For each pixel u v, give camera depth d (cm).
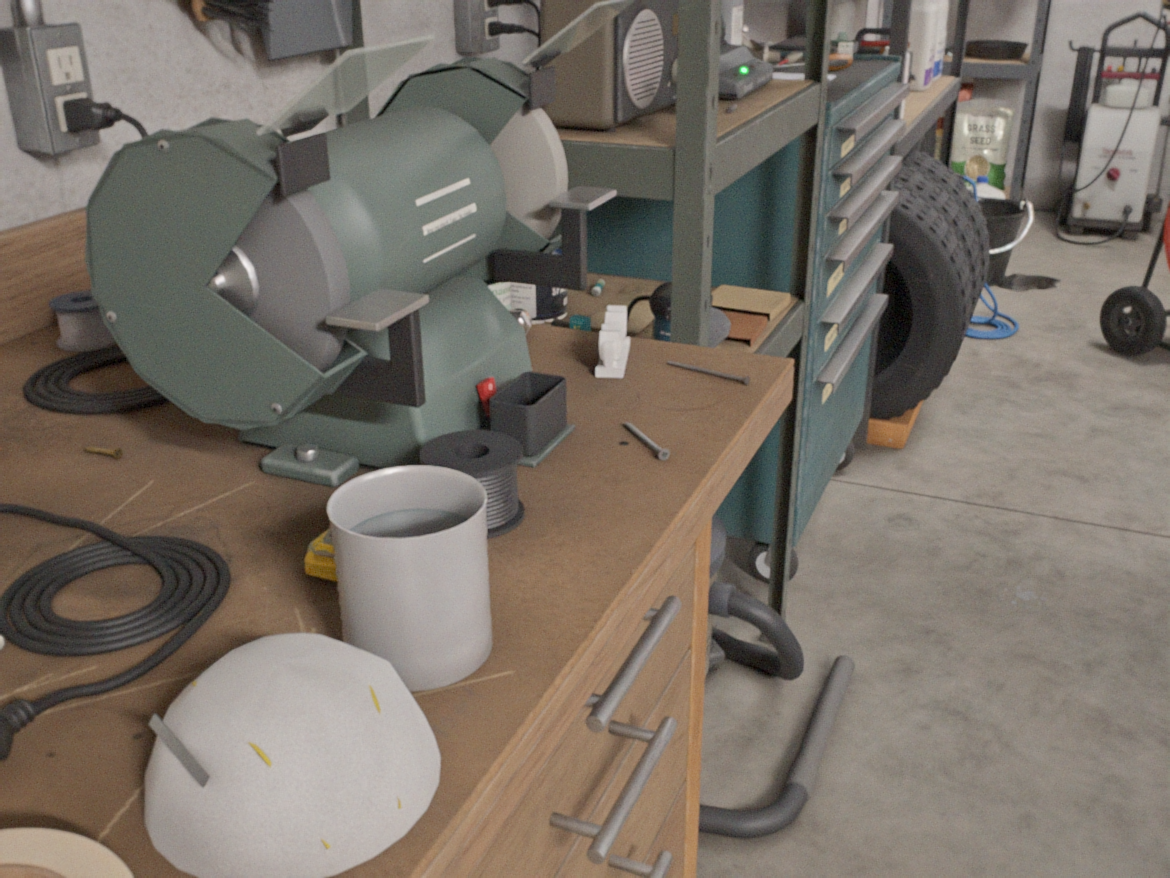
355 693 47.4
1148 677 204.6
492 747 52.1
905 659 209.9
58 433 83.6
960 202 307.8
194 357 67.4
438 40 165.0
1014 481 274.0
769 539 223.3
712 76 123.1
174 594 62.8
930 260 273.0
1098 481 273.7
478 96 86.8
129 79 113.6
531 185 89.2
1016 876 163.0
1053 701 198.6
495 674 57.0
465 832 49.0
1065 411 311.3
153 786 47.1
